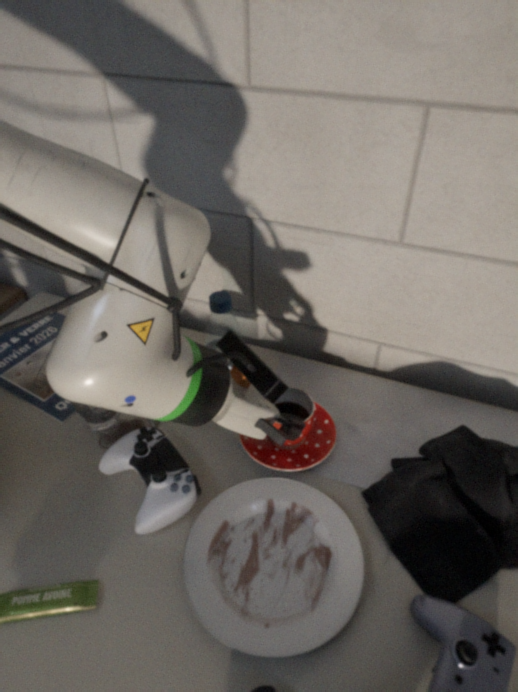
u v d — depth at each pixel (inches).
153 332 18.53
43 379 34.73
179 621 22.43
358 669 20.90
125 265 17.79
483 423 31.46
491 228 26.50
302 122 26.82
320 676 20.71
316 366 35.79
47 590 22.88
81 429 31.34
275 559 24.45
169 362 19.62
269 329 37.28
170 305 18.27
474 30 21.57
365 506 26.93
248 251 33.53
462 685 18.81
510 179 24.68
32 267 43.49
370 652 21.40
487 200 25.70
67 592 22.80
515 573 24.03
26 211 17.06
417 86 23.71
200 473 28.68
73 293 43.57
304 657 21.27
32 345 37.69
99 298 17.79
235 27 25.15
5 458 29.61
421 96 23.91
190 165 31.11
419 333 32.40
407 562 24.28
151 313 18.25
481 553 23.76
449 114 23.93
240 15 24.72
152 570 24.26
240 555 24.62
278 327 36.81
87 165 17.52
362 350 35.11
